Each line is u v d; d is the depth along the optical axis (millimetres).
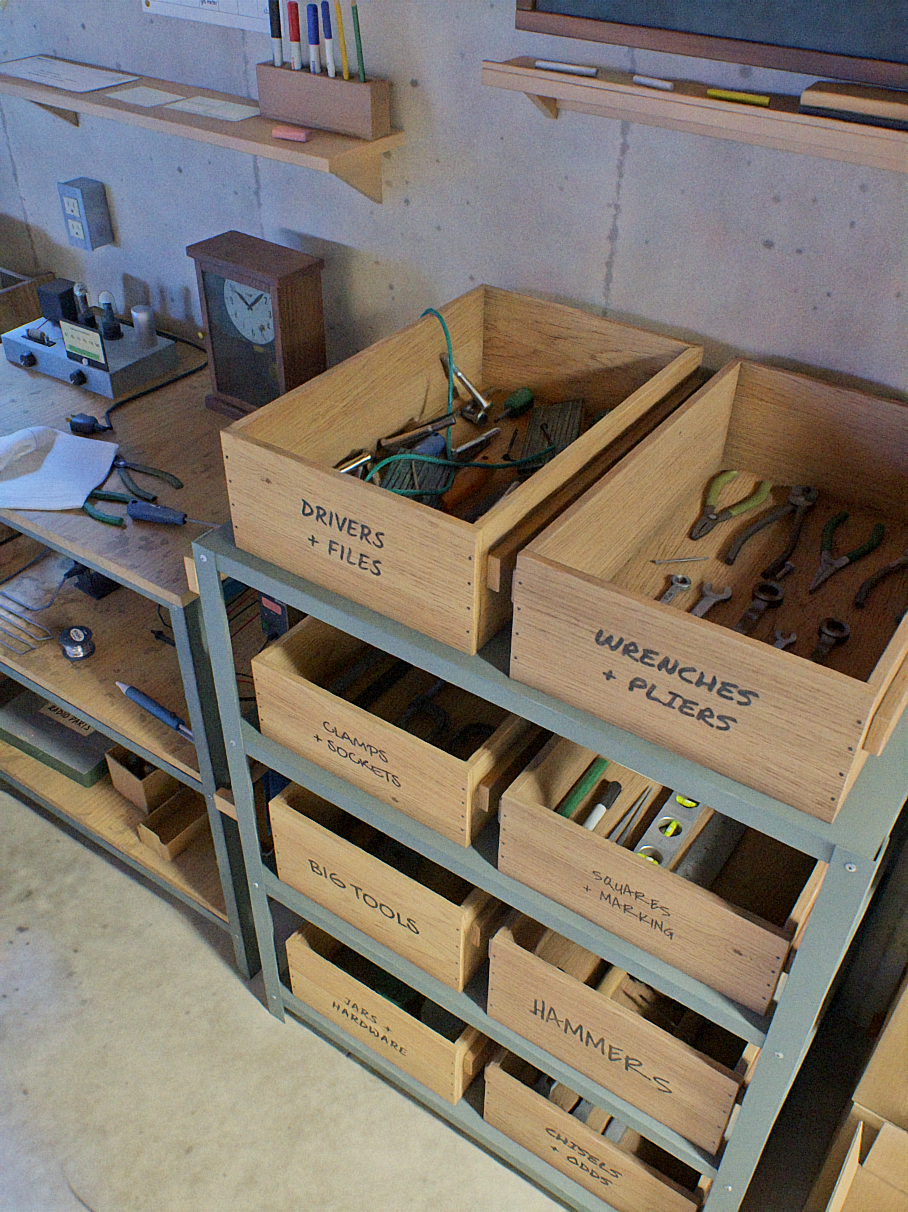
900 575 1190
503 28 1307
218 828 1657
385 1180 1639
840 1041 1826
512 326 1458
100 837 1978
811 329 1278
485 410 1451
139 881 2061
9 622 1867
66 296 1846
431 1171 1650
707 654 908
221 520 1489
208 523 1461
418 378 1398
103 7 1658
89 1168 1646
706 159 1247
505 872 1247
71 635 1799
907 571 1196
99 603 1920
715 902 1068
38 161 1934
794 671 865
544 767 1224
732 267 1295
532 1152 1592
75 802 2016
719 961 1109
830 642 1086
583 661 996
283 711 1359
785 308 1283
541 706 1039
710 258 1305
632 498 1142
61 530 1465
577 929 1196
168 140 1723
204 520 1489
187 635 1410
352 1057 1791
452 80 1381
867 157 1136
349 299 1674
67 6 1700
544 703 1040
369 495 1056
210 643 1331
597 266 1398
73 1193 1618
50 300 1850
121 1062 1779
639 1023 1248
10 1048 1795
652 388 1232
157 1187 1626
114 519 1470
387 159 1501
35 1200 1609
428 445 1341
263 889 1609
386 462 1281
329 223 1619
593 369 1419
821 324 1268
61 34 1739
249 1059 1786
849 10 1082
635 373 1385
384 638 1127
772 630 1112
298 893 1587
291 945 1692
